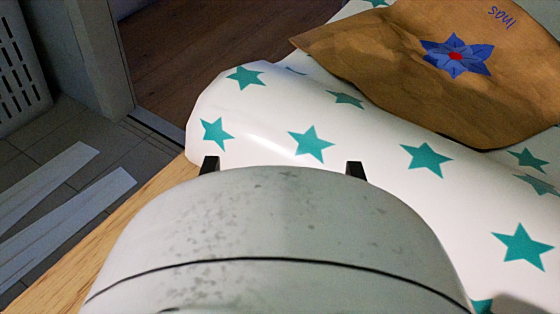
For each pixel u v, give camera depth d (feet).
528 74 1.188
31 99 5.033
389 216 0.253
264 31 6.830
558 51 1.163
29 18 4.795
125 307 0.192
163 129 5.219
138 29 6.674
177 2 7.290
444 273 0.235
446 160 0.777
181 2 7.297
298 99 0.872
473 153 0.837
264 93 0.889
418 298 0.198
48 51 5.051
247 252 0.206
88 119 5.281
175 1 7.309
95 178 4.678
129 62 6.096
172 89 5.751
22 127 5.122
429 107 1.057
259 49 6.488
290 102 0.870
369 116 0.863
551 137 1.072
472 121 1.072
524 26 1.207
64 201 4.454
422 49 1.301
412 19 1.419
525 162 0.982
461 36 1.322
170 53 6.294
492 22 1.268
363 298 0.185
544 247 0.683
